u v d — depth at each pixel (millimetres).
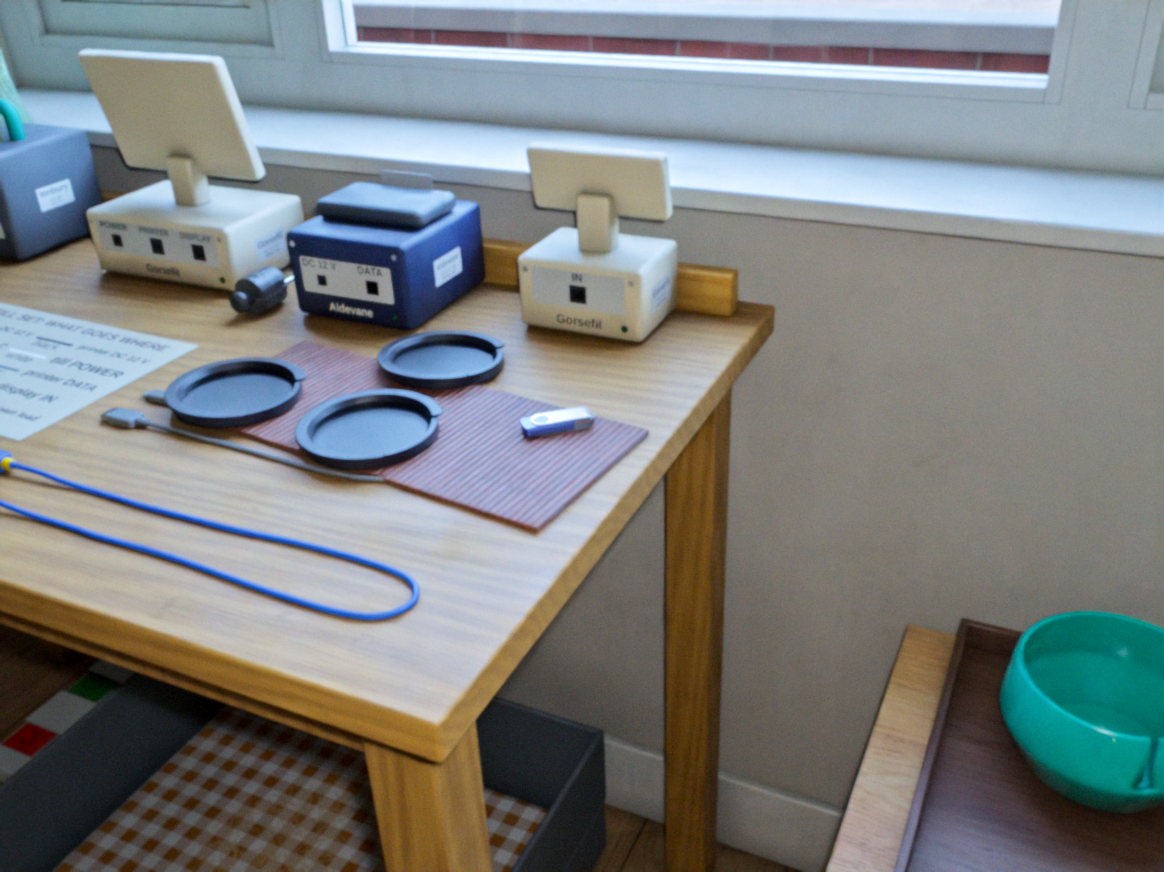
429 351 949
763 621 1233
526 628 637
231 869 1326
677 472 1064
